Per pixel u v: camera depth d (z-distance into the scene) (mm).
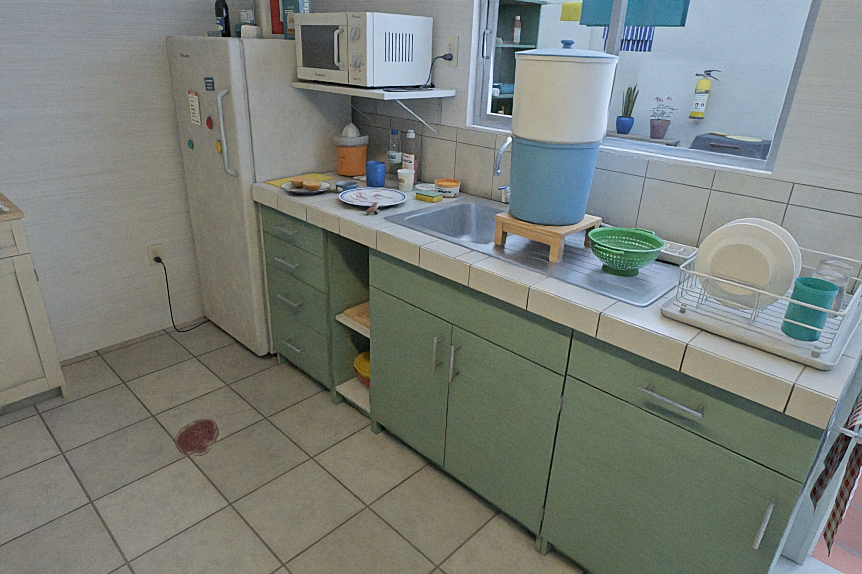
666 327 1219
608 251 1400
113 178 2546
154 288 2844
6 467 1975
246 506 1851
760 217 1532
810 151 1420
